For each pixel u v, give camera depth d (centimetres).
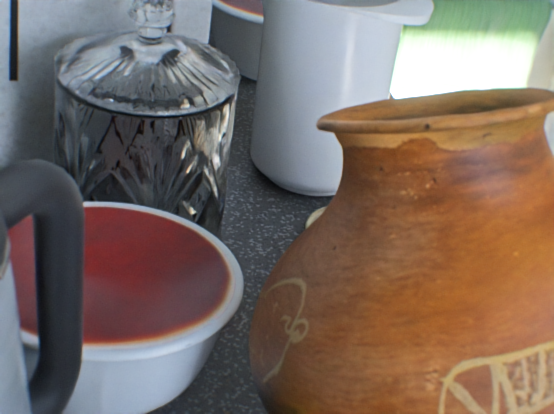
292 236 89.9
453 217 57.6
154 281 69.6
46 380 59.9
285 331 59.5
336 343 56.6
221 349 76.9
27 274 68.7
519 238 56.7
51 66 85.8
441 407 54.1
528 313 54.5
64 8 83.8
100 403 66.3
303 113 90.6
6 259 45.2
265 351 61.1
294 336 58.7
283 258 64.0
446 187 58.2
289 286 60.7
